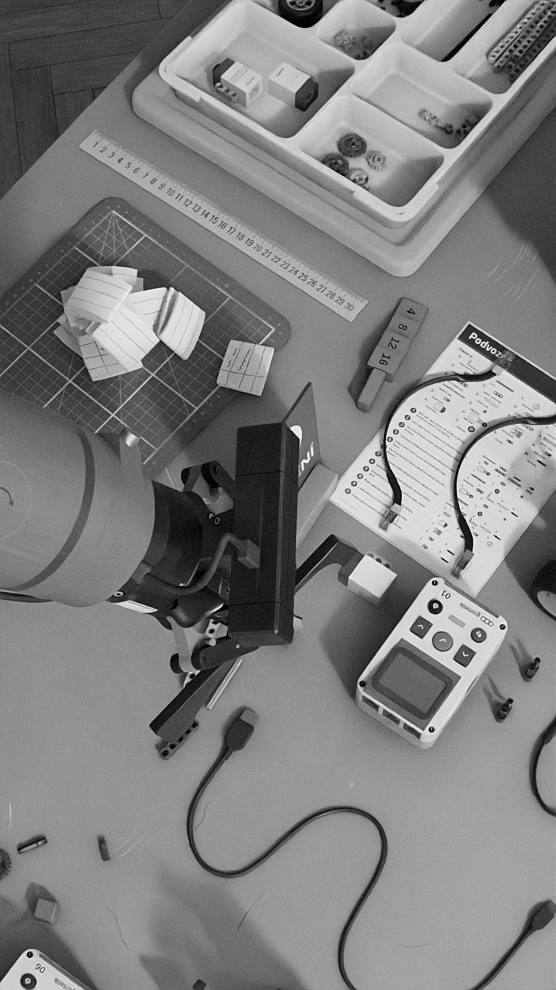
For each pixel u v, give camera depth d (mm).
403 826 1231
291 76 1474
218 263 1436
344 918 1202
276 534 910
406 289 1424
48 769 1251
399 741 1259
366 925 1200
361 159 1464
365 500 1341
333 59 1479
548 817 1232
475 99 1465
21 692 1276
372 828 1231
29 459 828
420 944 1193
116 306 1338
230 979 1183
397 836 1228
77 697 1275
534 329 1407
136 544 889
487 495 1342
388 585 1286
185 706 1052
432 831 1229
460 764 1251
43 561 853
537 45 1513
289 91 1470
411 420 1371
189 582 966
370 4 1495
